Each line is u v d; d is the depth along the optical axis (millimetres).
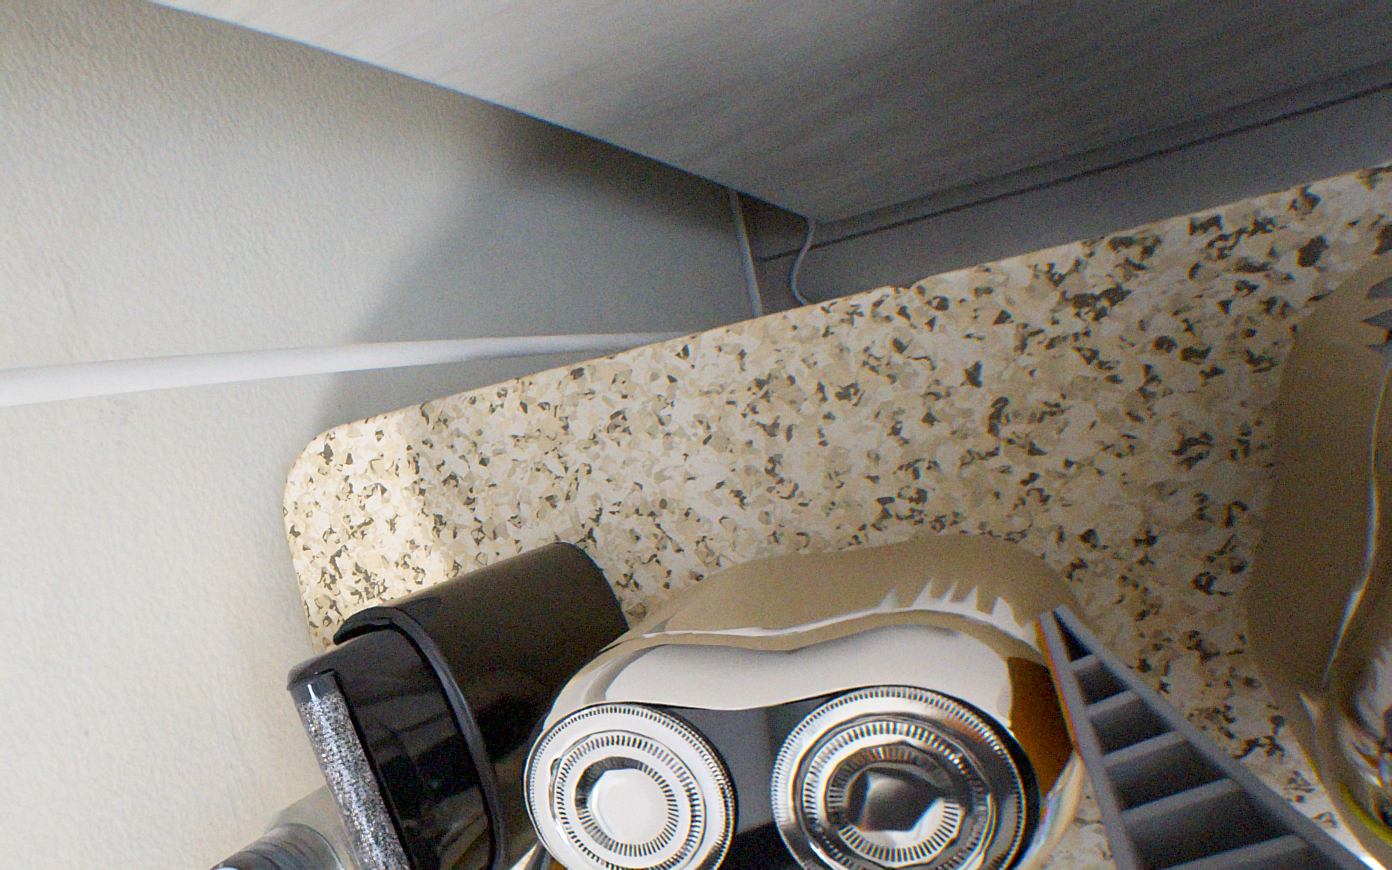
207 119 362
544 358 544
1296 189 171
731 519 259
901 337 222
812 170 587
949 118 510
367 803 209
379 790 209
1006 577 170
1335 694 116
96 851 303
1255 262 177
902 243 814
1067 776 130
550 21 300
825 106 449
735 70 376
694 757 157
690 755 158
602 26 311
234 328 364
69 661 301
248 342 369
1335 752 115
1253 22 428
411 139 465
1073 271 197
